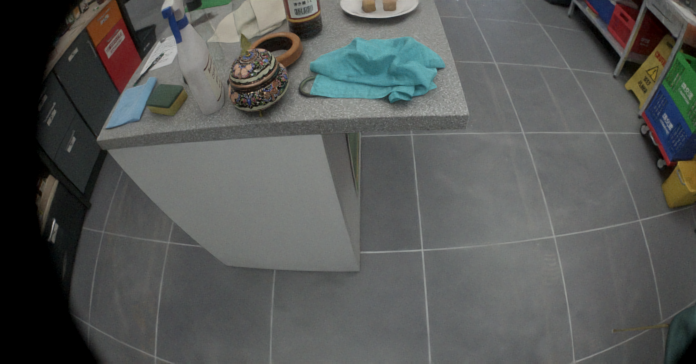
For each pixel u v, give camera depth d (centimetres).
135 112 57.7
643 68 176.8
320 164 66.5
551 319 110.6
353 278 125.4
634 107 185.1
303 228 91.9
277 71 54.1
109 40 147.5
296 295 120.5
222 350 103.3
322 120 56.0
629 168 153.8
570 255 126.9
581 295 115.1
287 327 112.2
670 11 119.7
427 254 131.2
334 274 126.3
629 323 102.4
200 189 73.7
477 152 161.4
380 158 159.8
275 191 74.8
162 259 125.3
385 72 61.1
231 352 103.3
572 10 248.7
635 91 187.3
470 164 157.2
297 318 114.7
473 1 260.1
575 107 181.9
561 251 128.5
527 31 232.9
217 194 75.7
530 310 114.1
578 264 123.9
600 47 229.1
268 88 52.7
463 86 190.2
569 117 176.6
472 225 138.3
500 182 150.9
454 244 133.4
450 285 122.9
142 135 55.5
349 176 106.0
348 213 98.5
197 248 130.4
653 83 168.5
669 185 136.1
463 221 139.6
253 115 56.9
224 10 85.4
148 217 138.4
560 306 113.5
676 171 129.0
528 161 157.8
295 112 56.9
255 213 84.1
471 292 120.7
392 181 152.1
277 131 57.7
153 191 74.6
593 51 223.6
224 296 118.0
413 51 62.3
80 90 127.2
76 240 121.7
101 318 99.1
